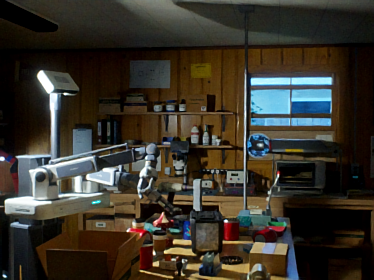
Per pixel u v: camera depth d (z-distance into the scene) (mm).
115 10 3637
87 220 4793
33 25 3811
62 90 2952
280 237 2844
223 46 5180
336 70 5024
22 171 3004
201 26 4201
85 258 1585
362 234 4476
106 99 5226
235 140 5217
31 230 2969
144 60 5337
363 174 4900
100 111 5237
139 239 2053
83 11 3673
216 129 5241
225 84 5214
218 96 5229
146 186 2809
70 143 5490
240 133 5187
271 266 2120
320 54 5060
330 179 4707
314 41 4908
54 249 1595
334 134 5136
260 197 4480
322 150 4688
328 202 4389
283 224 3119
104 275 1589
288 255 2444
